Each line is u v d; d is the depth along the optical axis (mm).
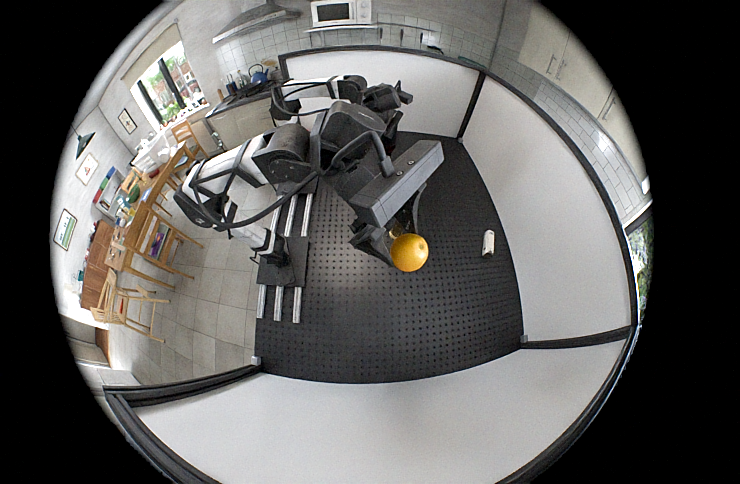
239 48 944
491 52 839
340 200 786
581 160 200
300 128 219
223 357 1080
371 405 316
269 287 629
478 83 599
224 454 75
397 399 338
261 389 345
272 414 232
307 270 655
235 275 1407
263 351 523
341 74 697
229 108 1183
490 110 621
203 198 257
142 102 916
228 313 1256
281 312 588
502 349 468
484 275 610
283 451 125
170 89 1087
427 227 714
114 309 1080
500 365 381
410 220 288
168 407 102
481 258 642
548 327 350
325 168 219
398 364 499
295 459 112
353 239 262
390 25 884
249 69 1107
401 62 613
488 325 522
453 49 986
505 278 595
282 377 477
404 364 497
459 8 503
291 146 197
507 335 490
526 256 537
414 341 530
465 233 696
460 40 858
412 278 627
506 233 675
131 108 817
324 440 172
